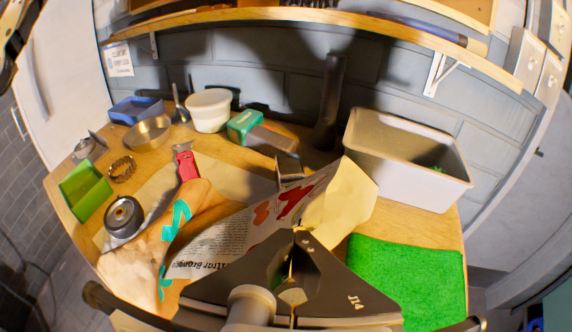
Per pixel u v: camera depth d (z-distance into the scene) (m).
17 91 0.244
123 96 0.720
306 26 0.364
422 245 0.278
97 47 0.584
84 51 0.512
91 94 0.639
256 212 0.228
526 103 0.238
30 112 0.343
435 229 0.299
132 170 0.356
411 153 0.413
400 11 0.278
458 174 0.304
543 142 0.330
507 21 0.170
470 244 0.723
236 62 0.470
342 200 0.288
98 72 0.633
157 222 0.197
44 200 0.734
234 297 0.057
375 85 0.393
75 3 0.335
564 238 0.328
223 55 0.464
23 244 0.508
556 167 0.322
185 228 0.256
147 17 0.401
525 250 0.577
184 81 0.558
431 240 0.283
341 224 0.268
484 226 0.634
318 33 0.363
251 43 0.423
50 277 0.705
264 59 0.440
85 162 0.325
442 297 0.199
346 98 0.433
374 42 0.335
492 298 0.773
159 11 0.422
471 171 0.401
